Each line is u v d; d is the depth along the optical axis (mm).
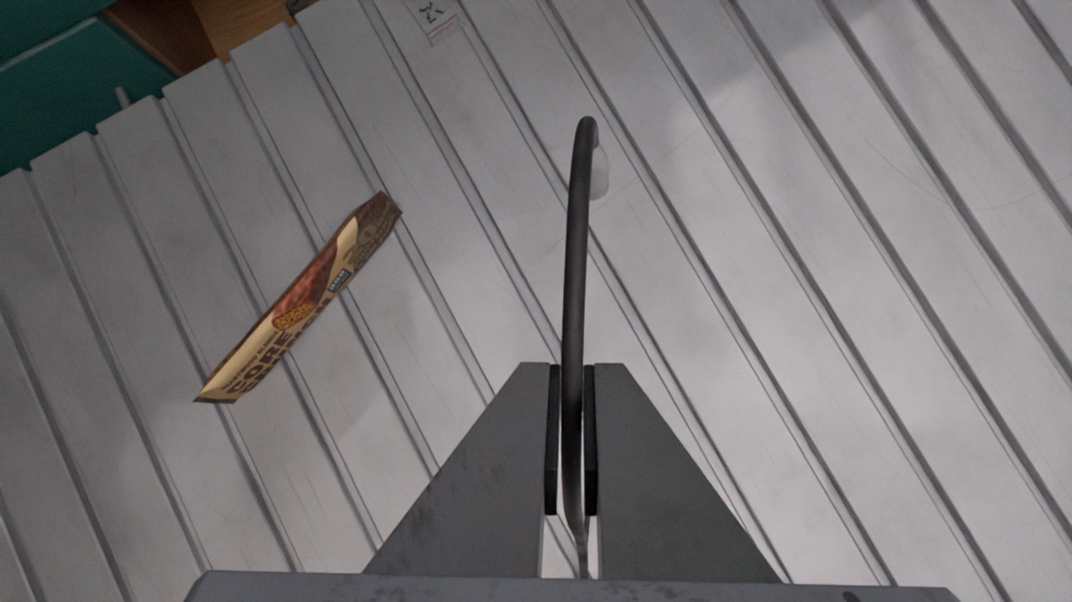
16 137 739
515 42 619
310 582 71
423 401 588
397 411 591
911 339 565
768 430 565
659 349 580
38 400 614
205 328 609
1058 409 551
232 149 627
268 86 631
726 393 571
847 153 587
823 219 582
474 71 619
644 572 105
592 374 151
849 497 554
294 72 631
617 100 606
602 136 604
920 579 543
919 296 574
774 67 604
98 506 597
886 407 570
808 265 578
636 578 104
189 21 923
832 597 69
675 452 128
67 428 607
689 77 605
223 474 593
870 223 588
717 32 607
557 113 609
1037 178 585
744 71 601
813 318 573
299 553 580
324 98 627
